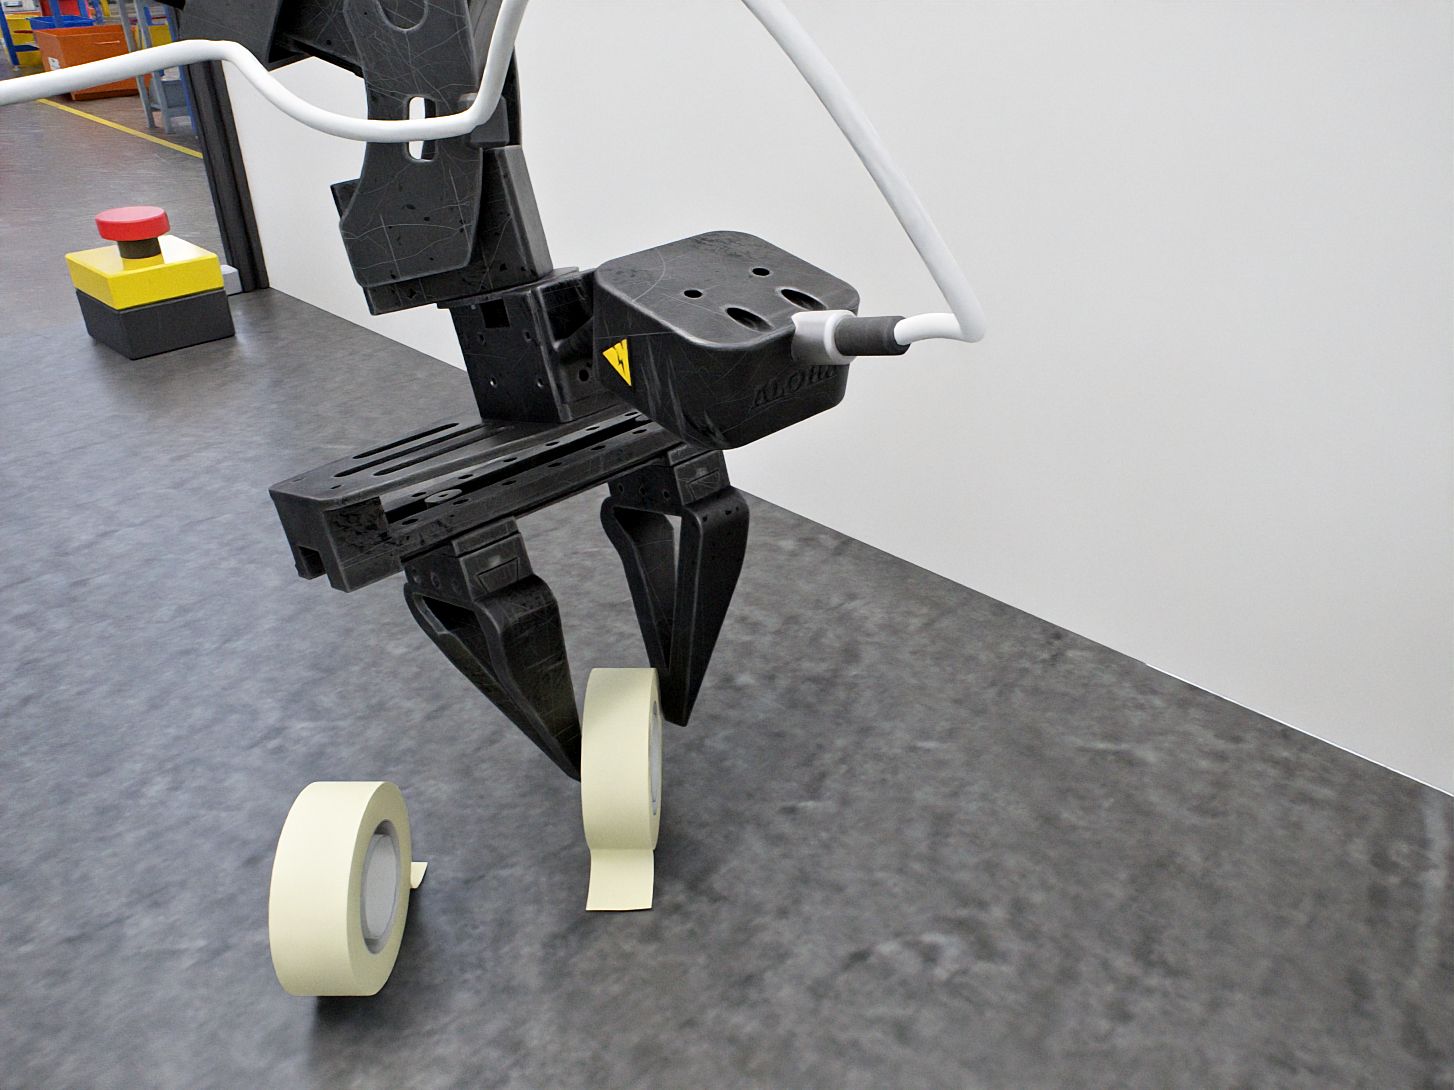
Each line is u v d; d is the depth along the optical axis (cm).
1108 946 34.0
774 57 48.1
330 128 26.8
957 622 48.6
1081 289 42.2
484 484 34.1
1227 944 34.1
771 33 20.0
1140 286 40.6
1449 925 34.7
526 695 32.9
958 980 33.0
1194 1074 30.5
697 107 52.0
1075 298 42.5
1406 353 35.6
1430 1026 31.7
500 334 31.5
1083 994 32.6
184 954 34.1
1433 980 33.0
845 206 48.2
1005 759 41.1
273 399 70.0
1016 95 41.3
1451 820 38.4
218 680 45.6
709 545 35.6
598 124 56.9
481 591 31.5
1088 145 40.1
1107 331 42.0
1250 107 36.2
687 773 40.6
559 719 34.3
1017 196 42.6
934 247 21.0
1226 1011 32.1
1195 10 36.3
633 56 53.7
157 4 607.1
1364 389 36.7
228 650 47.4
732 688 44.8
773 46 47.9
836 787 39.9
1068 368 43.7
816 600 50.2
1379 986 32.8
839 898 35.6
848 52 45.5
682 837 37.9
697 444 25.4
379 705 44.1
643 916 35.1
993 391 46.4
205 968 33.7
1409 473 36.7
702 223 54.4
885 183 20.6
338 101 72.7
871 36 44.6
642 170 55.9
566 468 32.9
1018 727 42.7
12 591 51.5
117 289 73.5
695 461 35.6
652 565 38.5
